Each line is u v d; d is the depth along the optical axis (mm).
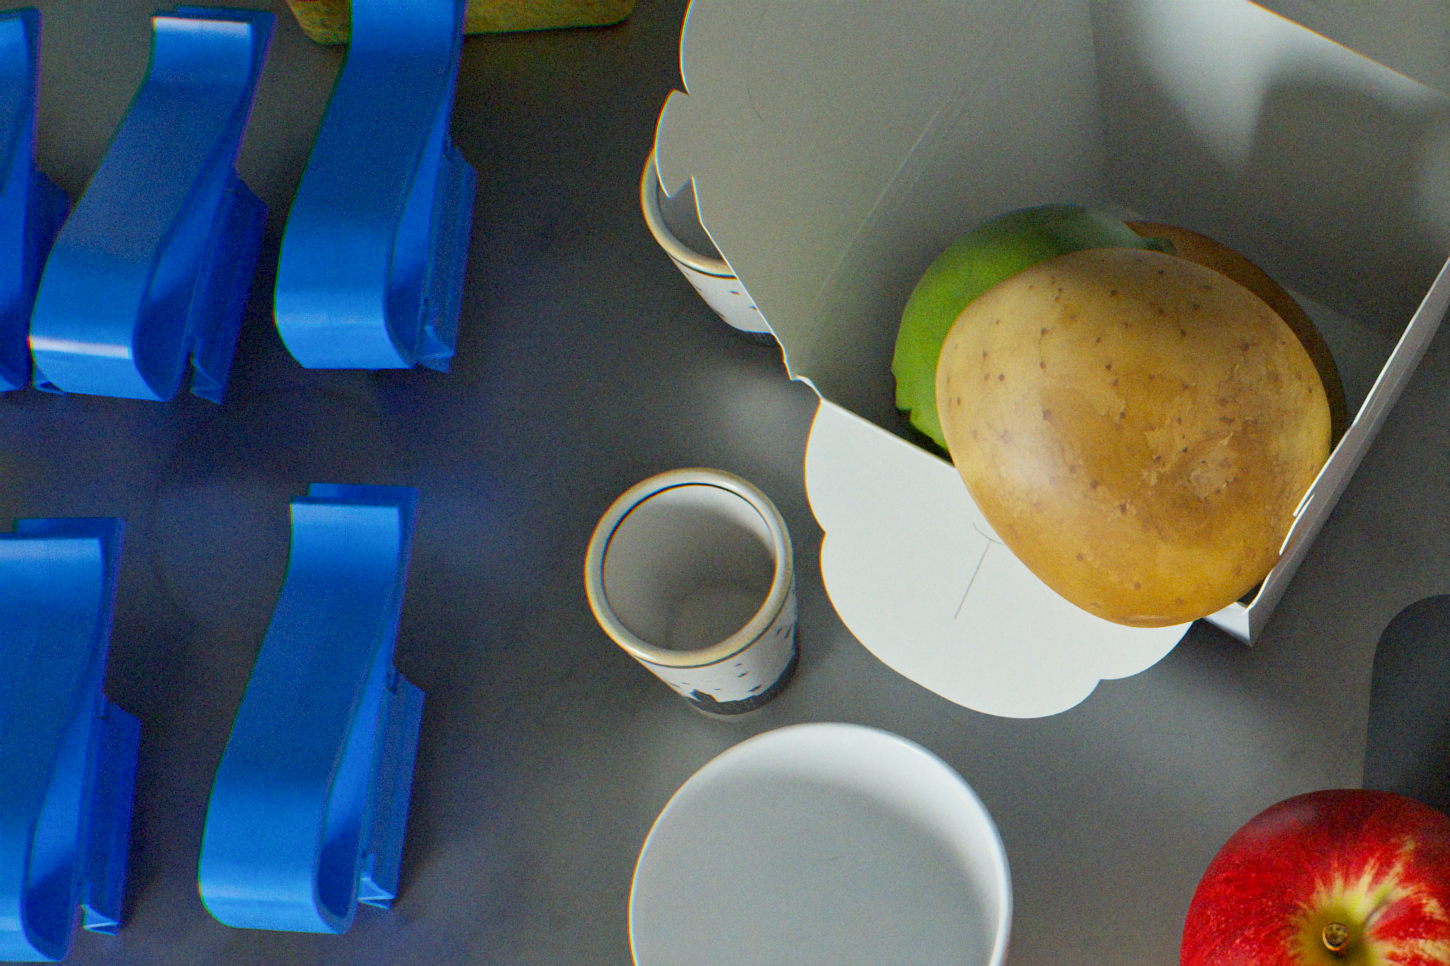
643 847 732
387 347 775
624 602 767
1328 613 812
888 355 776
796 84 697
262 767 732
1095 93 813
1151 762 801
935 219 769
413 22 817
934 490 727
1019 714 728
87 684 768
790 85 695
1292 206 813
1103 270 657
